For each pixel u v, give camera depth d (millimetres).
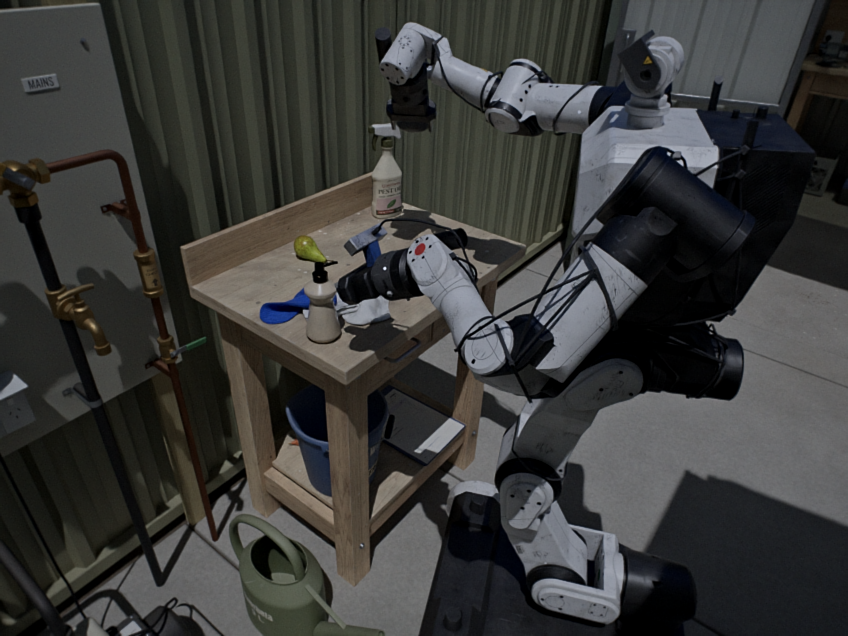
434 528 1900
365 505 1581
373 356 1242
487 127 2544
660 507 2002
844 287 3308
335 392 1329
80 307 1098
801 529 1948
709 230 685
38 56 1050
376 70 1864
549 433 1197
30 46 1035
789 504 2032
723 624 1669
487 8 2222
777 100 2502
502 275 3163
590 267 727
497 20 2310
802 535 1928
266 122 1609
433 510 1958
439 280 919
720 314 916
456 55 2174
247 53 1460
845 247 3740
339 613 1655
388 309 1370
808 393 2532
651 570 1403
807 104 4553
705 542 1893
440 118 2246
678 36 2488
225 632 1598
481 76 1235
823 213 4189
